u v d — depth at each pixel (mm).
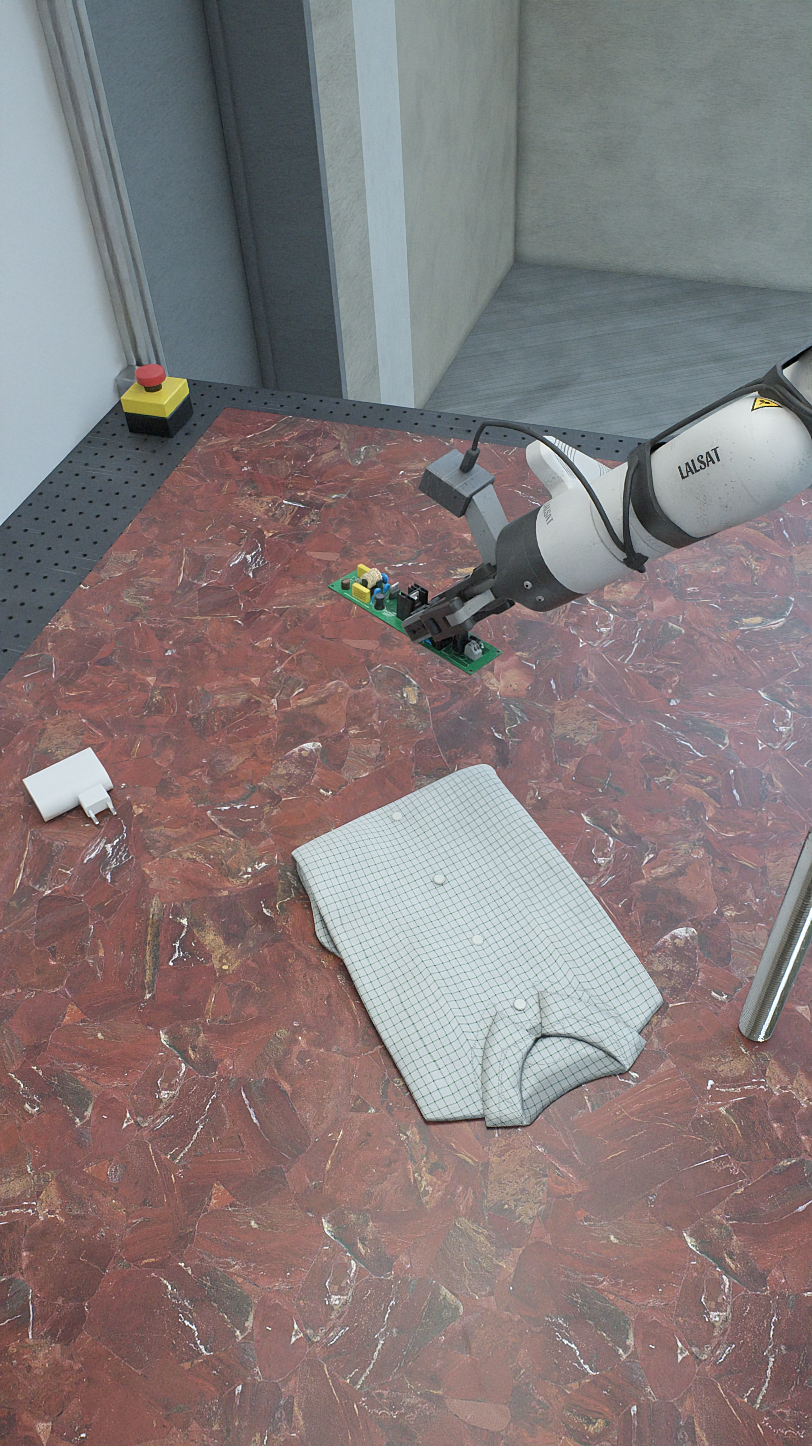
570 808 999
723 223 3387
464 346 3314
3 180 1231
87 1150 801
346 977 890
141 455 1448
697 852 958
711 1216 747
